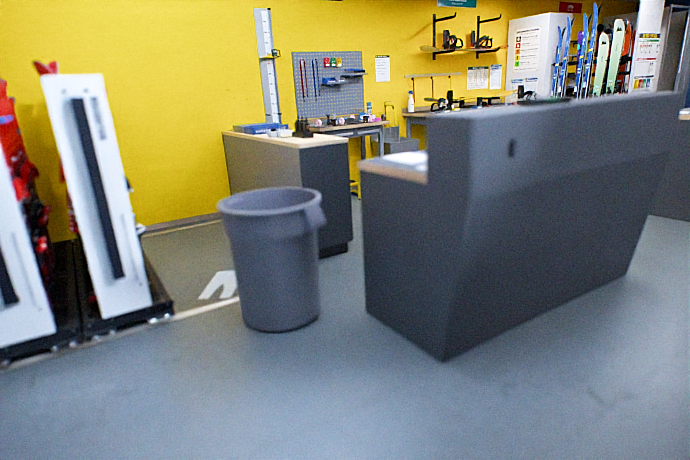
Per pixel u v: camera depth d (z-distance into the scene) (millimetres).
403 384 1903
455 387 1865
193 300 2802
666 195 3775
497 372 1945
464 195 1685
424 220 1917
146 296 2494
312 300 2400
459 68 5982
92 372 2118
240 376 2022
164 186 4330
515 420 1667
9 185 2042
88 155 2136
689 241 3273
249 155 3928
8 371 2166
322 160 3157
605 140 2060
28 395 1978
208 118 4397
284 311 2306
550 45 5868
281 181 3435
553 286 2329
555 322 2309
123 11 3809
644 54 5070
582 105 1898
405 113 5582
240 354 2193
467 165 1639
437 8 5553
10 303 2110
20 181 2297
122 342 2365
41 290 2212
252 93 4571
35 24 3519
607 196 2248
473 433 1618
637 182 2369
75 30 3664
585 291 2579
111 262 2305
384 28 5217
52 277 2902
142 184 4220
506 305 2139
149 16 3921
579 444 1542
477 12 5916
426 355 2096
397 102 5572
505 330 2238
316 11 4726
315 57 4828
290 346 2236
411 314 2153
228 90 4435
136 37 3906
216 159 4536
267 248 2177
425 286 2012
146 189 4249
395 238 2130
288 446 1609
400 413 1737
